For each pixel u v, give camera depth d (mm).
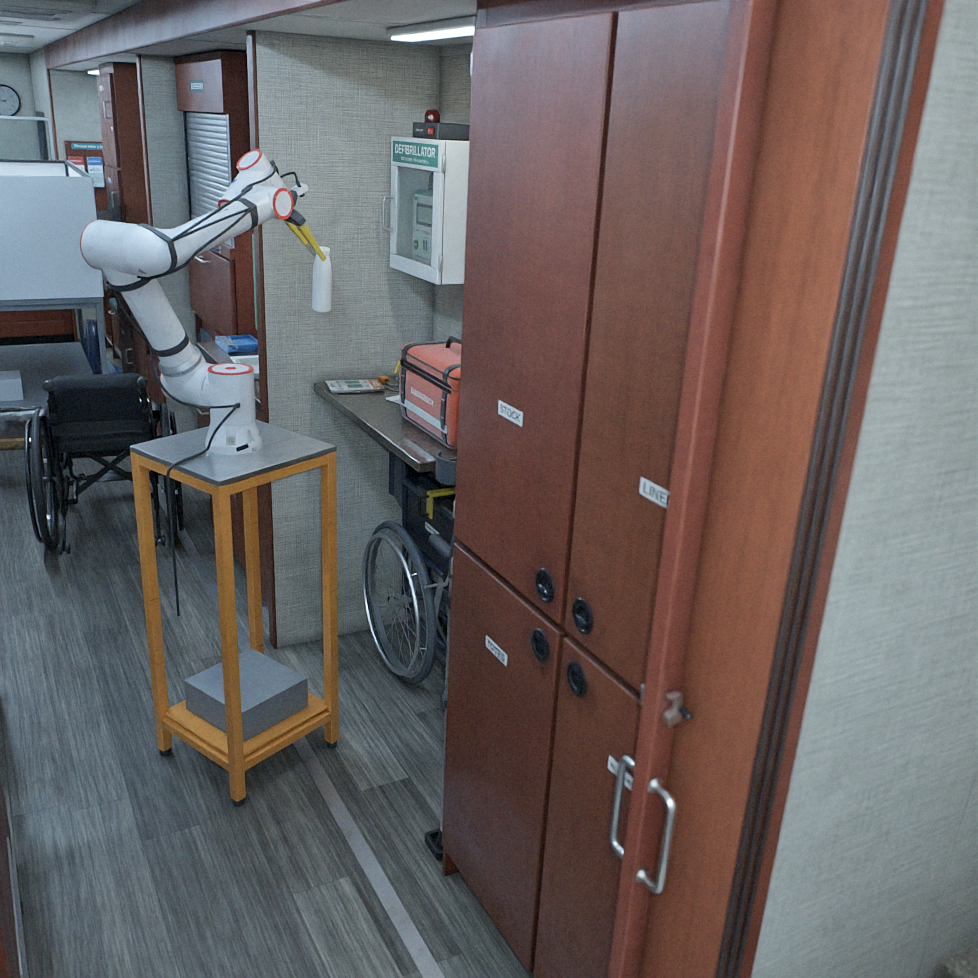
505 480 1847
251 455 2497
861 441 976
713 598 1062
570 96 1492
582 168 1489
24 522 4402
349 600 3551
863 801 1221
